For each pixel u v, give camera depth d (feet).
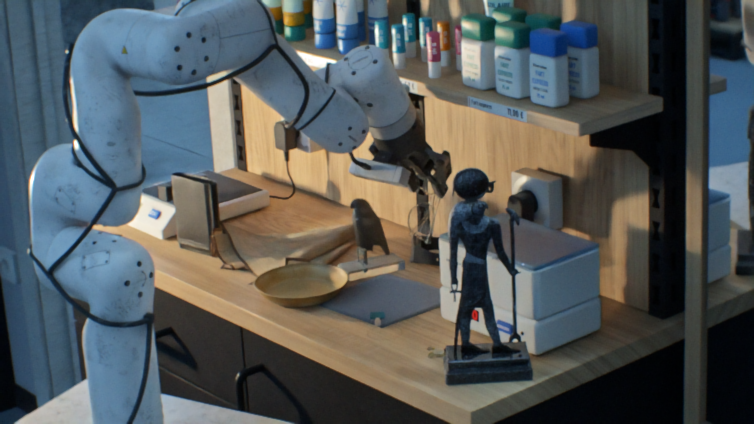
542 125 7.944
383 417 8.291
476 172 7.664
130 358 7.497
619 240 8.570
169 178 20.751
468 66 8.348
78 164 7.278
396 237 9.743
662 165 8.208
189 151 21.724
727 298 8.034
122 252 7.360
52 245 7.536
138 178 7.364
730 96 7.708
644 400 8.438
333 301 8.901
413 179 8.888
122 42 7.238
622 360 8.237
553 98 7.963
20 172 13.726
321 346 8.414
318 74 8.212
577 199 8.727
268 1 9.526
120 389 7.531
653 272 8.436
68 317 14.268
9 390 14.903
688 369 8.310
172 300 9.553
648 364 8.392
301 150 10.224
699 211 7.996
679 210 8.352
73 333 14.325
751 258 7.857
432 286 9.024
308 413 8.788
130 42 7.205
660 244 8.351
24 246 13.998
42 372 14.351
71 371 14.445
